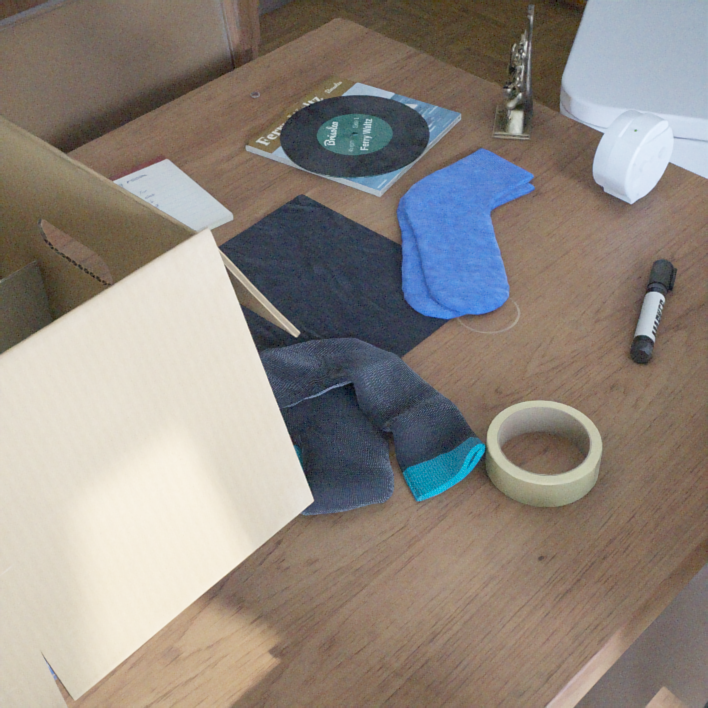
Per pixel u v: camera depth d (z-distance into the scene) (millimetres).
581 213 1243
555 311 1129
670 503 951
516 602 885
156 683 844
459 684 836
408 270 1170
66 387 692
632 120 1211
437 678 840
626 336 1099
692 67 1940
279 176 1312
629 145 1197
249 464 795
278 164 1329
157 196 1277
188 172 1323
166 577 762
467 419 1027
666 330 1104
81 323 693
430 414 1004
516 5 3196
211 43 1542
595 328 1109
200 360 755
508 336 1104
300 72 1480
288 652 859
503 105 1372
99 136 1483
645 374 1061
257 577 910
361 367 1035
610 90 1901
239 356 776
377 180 1287
